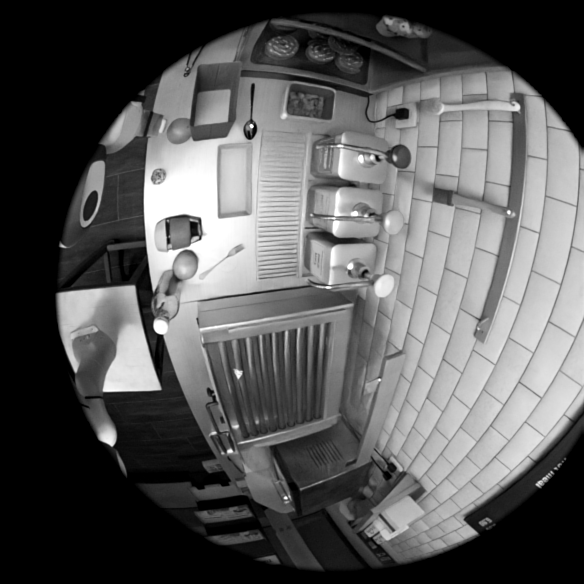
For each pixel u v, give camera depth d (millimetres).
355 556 1420
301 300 742
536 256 379
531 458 361
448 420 616
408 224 692
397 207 712
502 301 463
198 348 734
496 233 453
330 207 608
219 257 668
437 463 649
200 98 440
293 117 534
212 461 2099
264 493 1014
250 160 575
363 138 533
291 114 581
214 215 614
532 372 395
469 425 547
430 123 531
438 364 649
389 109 643
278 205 692
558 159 277
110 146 152
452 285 583
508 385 450
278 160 625
